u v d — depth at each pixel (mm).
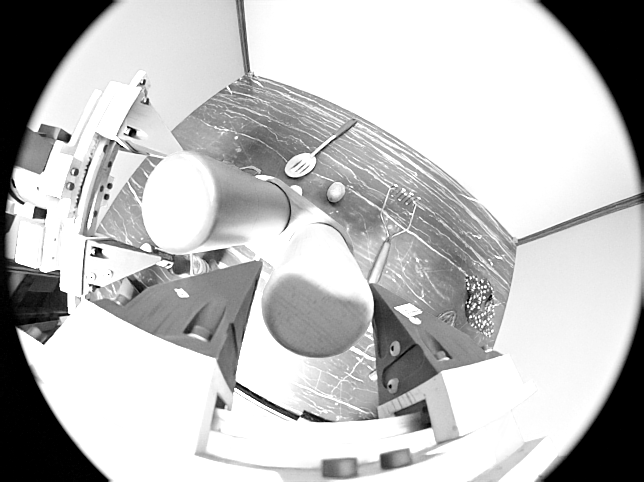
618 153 137
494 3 128
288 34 411
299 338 79
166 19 208
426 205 562
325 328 79
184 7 215
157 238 71
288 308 77
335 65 474
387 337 76
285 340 79
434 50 292
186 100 482
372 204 533
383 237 513
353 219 514
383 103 527
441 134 503
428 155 604
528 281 468
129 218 419
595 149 176
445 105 413
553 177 317
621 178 154
